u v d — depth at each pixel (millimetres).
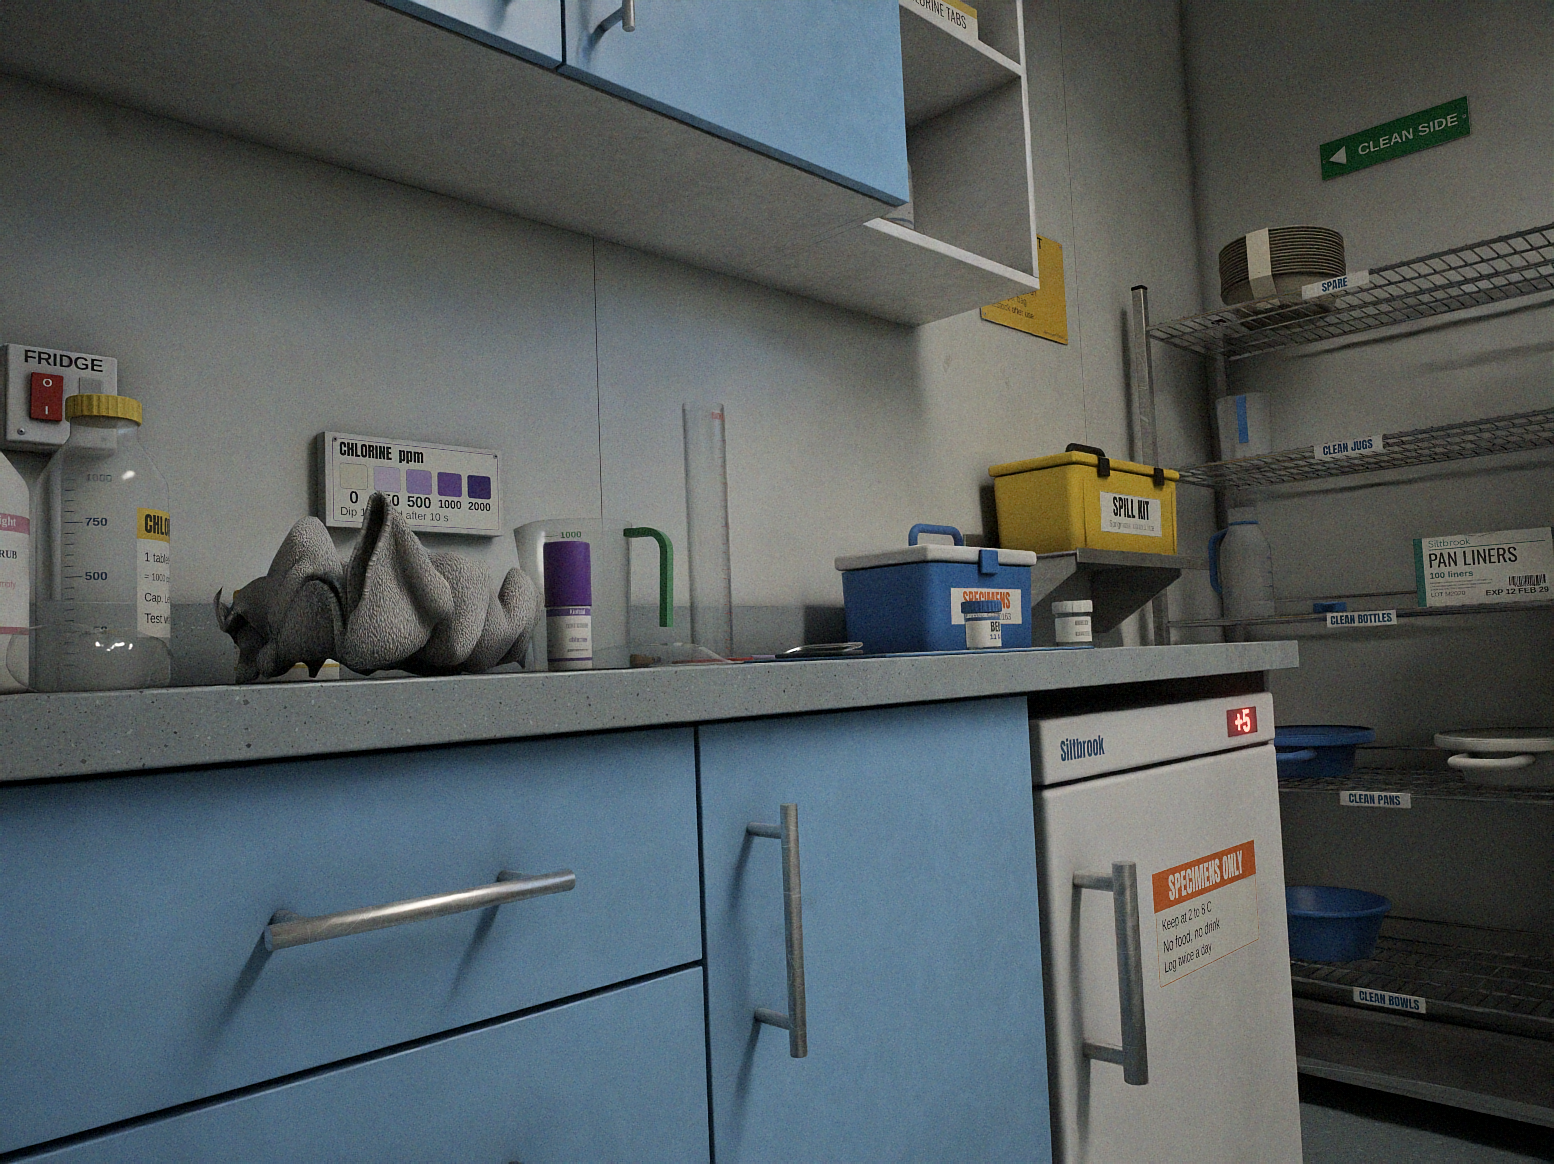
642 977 728
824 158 1285
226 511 1114
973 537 1989
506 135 1168
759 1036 780
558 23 1036
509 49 1010
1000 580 1616
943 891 934
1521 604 1883
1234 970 1300
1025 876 1019
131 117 1079
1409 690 2398
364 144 1174
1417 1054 2182
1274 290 2266
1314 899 2409
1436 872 2354
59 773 484
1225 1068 1266
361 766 598
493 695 634
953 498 1964
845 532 1759
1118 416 2403
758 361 1653
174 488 1082
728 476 1593
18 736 474
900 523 1856
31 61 988
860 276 1649
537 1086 656
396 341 1255
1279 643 1413
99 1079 502
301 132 1142
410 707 598
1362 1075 2068
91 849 507
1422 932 2371
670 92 1127
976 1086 945
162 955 524
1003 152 1777
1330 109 2533
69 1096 493
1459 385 2339
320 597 752
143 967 518
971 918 958
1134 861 1158
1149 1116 1141
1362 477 2473
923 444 1916
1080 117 2390
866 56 1354
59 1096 490
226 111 1092
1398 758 2411
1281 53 2613
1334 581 2512
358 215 1235
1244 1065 1300
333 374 1201
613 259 1479
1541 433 2233
